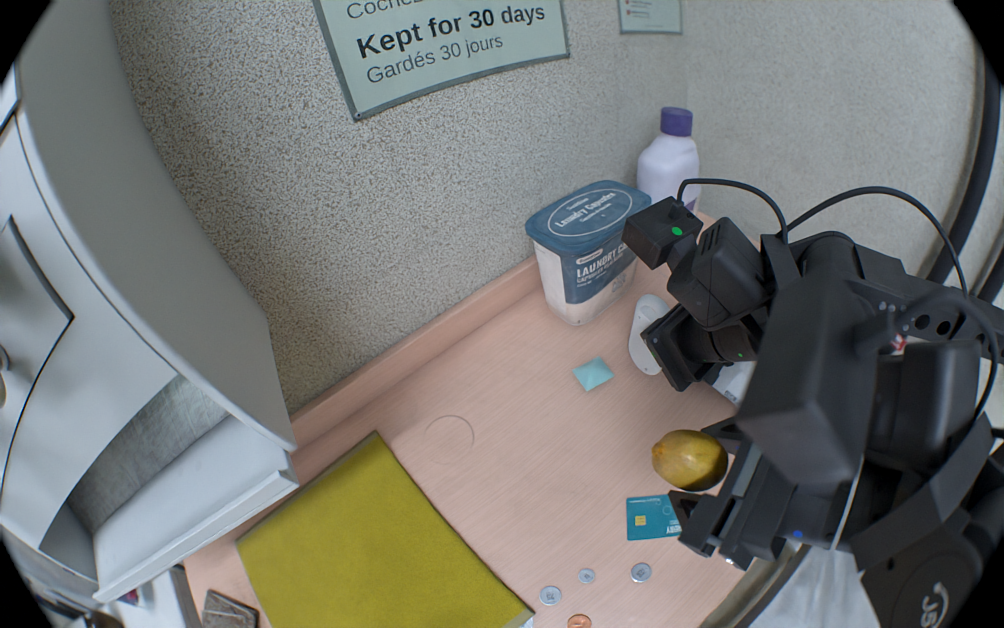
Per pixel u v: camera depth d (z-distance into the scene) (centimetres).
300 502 38.8
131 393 11.1
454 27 28.4
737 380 38.3
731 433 18.9
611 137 53.3
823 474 6.7
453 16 27.4
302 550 33.7
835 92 31.0
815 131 39.8
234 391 17.3
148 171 15.0
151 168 15.6
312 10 19.5
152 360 11.6
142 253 12.2
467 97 35.1
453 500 38.0
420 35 27.1
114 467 16.6
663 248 26.9
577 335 51.9
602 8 36.1
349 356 45.3
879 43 15.7
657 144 49.8
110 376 9.7
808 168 45.7
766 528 11.2
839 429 6.0
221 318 20.9
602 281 47.8
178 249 17.6
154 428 19.8
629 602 26.1
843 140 35.3
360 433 46.2
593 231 42.0
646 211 29.0
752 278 19.5
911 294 10.4
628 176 62.4
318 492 39.8
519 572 30.9
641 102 52.7
